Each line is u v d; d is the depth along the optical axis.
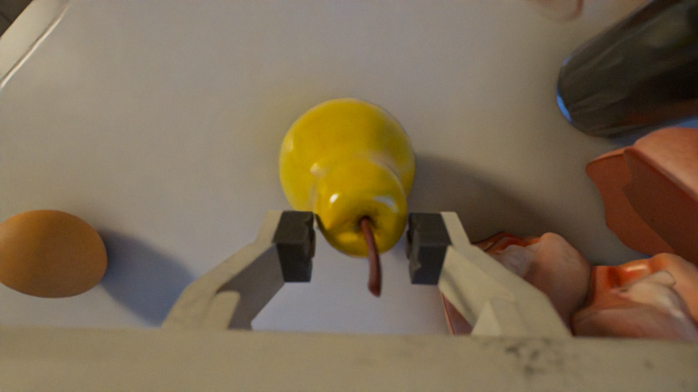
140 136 0.185
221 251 0.184
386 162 0.106
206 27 0.184
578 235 0.182
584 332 0.085
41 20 0.201
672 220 0.105
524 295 0.064
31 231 0.148
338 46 0.183
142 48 0.185
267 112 0.184
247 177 0.184
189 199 0.184
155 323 0.184
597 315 0.085
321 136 0.117
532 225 0.182
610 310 0.085
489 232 0.182
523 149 0.182
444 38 0.183
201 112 0.184
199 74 0.184
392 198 0.087
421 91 0.183
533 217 0.182
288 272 0.087
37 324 0.185
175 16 0.184
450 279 0.082
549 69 0.182
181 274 0.184
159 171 0.184
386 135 0.120
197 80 0.184
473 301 0.075
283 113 0.184
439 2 0.183
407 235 0.097
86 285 0.161
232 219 0.184
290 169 0.125
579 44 0.182
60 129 0.185
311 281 0.183
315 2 0.184
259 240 0.080
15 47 0.202
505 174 0.182
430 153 0.183
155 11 0.185
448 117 0.183
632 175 0.110
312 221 0.093
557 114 0.182
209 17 0.184
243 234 0.184
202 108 0.184
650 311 0.083
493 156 0.182
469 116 0.183
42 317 0.185
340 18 0.183
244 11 0.184
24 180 0.185
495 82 0.183
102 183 0.185
